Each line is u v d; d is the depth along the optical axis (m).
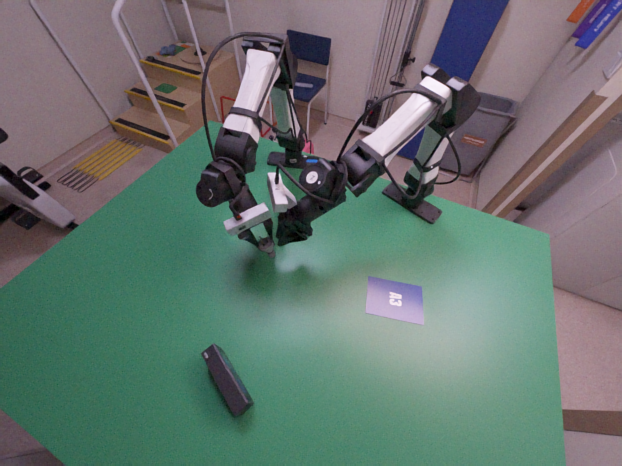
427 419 0.529
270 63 0.529
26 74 1.777
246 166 0.534
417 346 0.609
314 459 0.490
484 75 1.803
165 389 0.548
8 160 1.852
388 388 0.558
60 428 0.508
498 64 1.727
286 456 0.491
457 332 0.629
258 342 0.606
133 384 0.552
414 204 0.826
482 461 0.493
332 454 0.494
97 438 0.500
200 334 0.613
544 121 1.396
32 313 0.633
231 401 0.482
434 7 1.654
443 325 0.638
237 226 0.488
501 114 1.693
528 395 0.557
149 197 0.855
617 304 1.523
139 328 0.618
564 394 1.302
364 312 0.652
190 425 0.515
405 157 2.318
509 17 1.544
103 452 0.489
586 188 1.264
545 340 0.623
